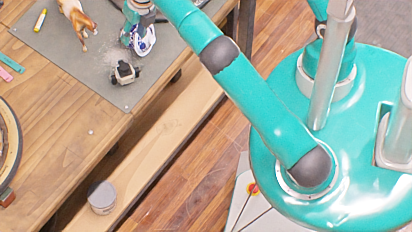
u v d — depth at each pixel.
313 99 2.480
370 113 2.636
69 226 3.247
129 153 3.361
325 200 2.528
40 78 2.777
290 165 2.346
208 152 3.629
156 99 3.450
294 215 2.535
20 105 2.740
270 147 2.333
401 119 2.385
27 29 2.840
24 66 2.793
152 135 3.391
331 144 2.594
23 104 2.742
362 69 2.692
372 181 2.553
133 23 2.512
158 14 2.843
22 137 2.595
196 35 2.282
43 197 2.626
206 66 2.284
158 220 3.515
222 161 3.615
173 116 3.422
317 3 2.497
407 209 2.529
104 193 3.214
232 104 3.714
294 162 2.340
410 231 3.509
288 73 2.683
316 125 2.586
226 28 3.854
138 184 3.313
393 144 2.504
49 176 2.652
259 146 2.598
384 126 2.614
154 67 2.793
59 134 2.704
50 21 2.853
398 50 3.816
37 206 2.615
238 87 2.284
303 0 3.913
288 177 2.415
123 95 2.754
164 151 3.366
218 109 3.704
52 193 2.631
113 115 2.731
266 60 3.796
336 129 2.615
